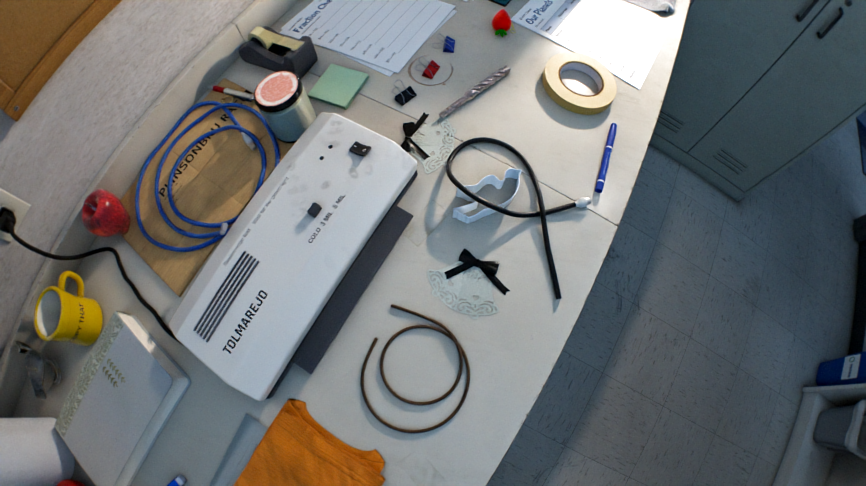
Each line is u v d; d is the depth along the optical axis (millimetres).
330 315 468
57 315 432
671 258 1444
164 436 432
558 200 537
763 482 1128
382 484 412
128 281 493
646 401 1273
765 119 1098
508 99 592
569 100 570
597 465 1206
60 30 309
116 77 443
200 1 504
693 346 1331
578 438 1240
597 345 1343
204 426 439
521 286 500
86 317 442
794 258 1439
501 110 585
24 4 240
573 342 1348
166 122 562
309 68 615
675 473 1178
